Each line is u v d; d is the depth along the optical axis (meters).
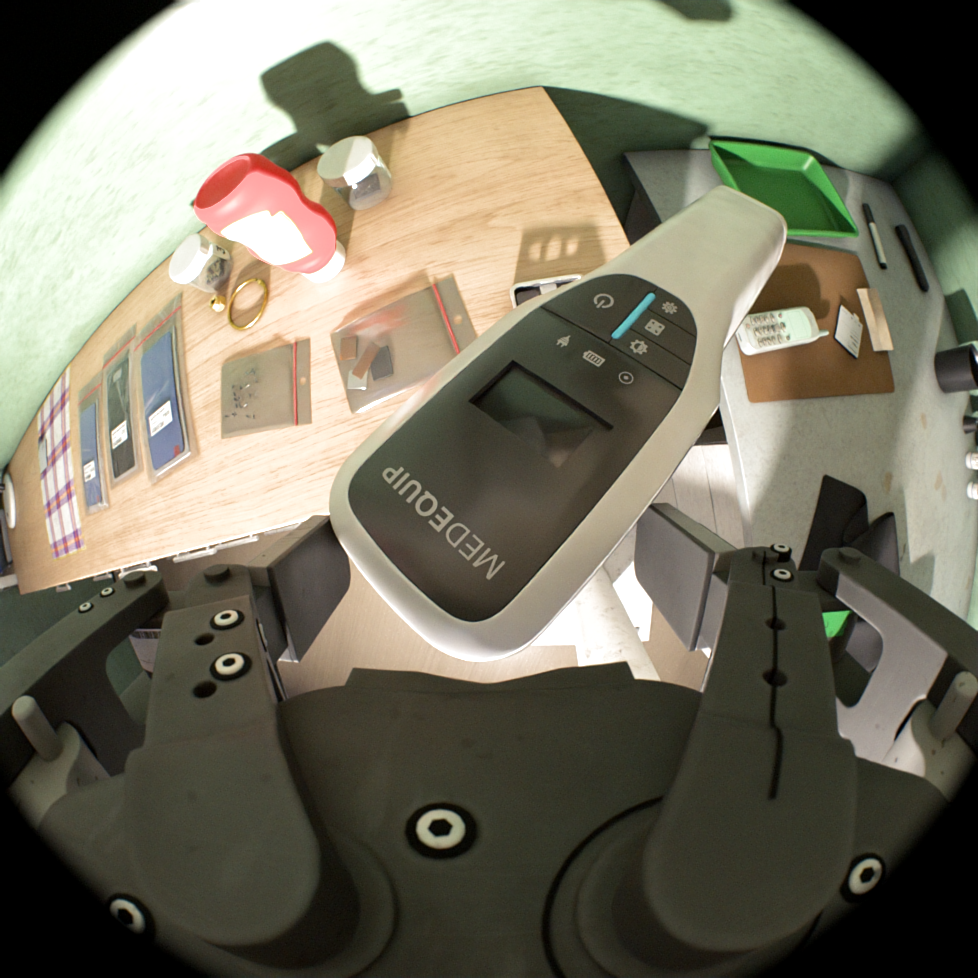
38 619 0.933
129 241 0.280
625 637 0.677
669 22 0.145
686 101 0.274
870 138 0.193
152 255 0.331
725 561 0.062
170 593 0.058
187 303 0.346
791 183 0.346
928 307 0.307
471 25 0.172
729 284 0.094
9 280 0.156
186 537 0.363
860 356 0.357
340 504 0.089
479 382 0.094
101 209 0.201
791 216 0.356
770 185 0.356
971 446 0.301
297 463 0.330
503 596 0.074
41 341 0.306
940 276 0.274
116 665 1.369
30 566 0.514
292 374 0.325
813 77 0.139
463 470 0.086
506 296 0.292
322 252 0.269
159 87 0.110
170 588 1.562
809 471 0.390
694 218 0.109
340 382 0.319
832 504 0.383
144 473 0.372
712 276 0.095
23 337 0.261
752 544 0.411
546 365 0.093
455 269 0.297
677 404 0.084
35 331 0.276
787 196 0.352
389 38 0.173
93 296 0.321
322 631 1.408
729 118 0.289
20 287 0.184
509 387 0.095
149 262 0.340
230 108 0.187
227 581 0.055
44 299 0.243
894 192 0.282
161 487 0.366
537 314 0.101
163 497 0.367
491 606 0.074
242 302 0.332
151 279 0.359
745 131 0.309
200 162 0.236
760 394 0.394
